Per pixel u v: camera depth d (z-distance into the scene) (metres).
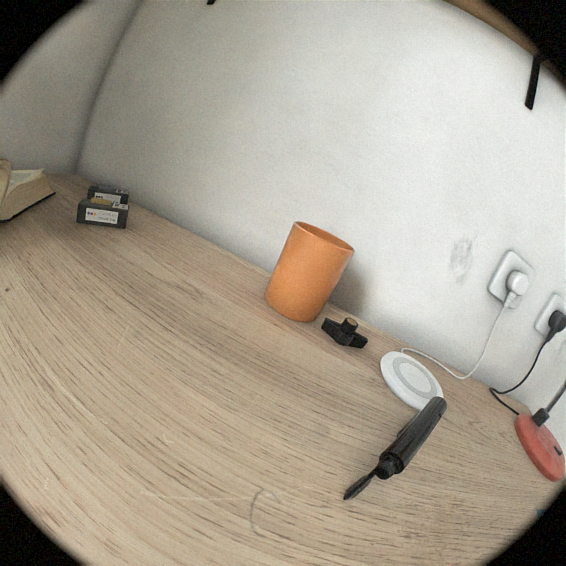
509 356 0.315
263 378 0.180
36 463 0.050
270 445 0.129
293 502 0.097
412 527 0.089
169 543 0.055
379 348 0.301
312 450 0.135
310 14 0.234
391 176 0.302
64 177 0.389
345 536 0.082
